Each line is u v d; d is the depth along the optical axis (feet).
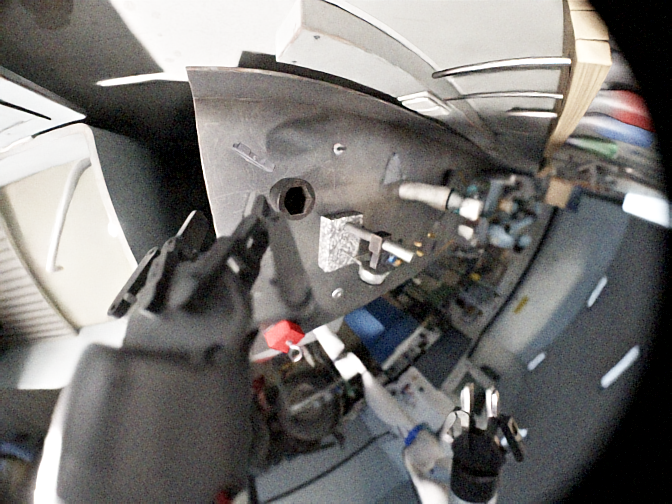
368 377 1.792
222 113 0.764
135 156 0.870
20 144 0.298
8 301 0.673
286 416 6.922
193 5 0.267
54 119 0.317
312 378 8.752
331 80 0.835
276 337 1.452
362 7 0.253
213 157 0.836
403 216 1.830
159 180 1.293
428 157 1.639
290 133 0.951
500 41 0.188
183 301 0.198
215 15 0.325
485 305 20.715
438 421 5.982
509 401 10.403
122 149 0.714
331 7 0.300
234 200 0.978
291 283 0.195
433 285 15.131
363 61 0.455
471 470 0.259
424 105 0.685
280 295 0.194
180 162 2.534
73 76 0.342
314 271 1.521
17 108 0.165
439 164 1.805
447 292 7.192
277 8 0.326
